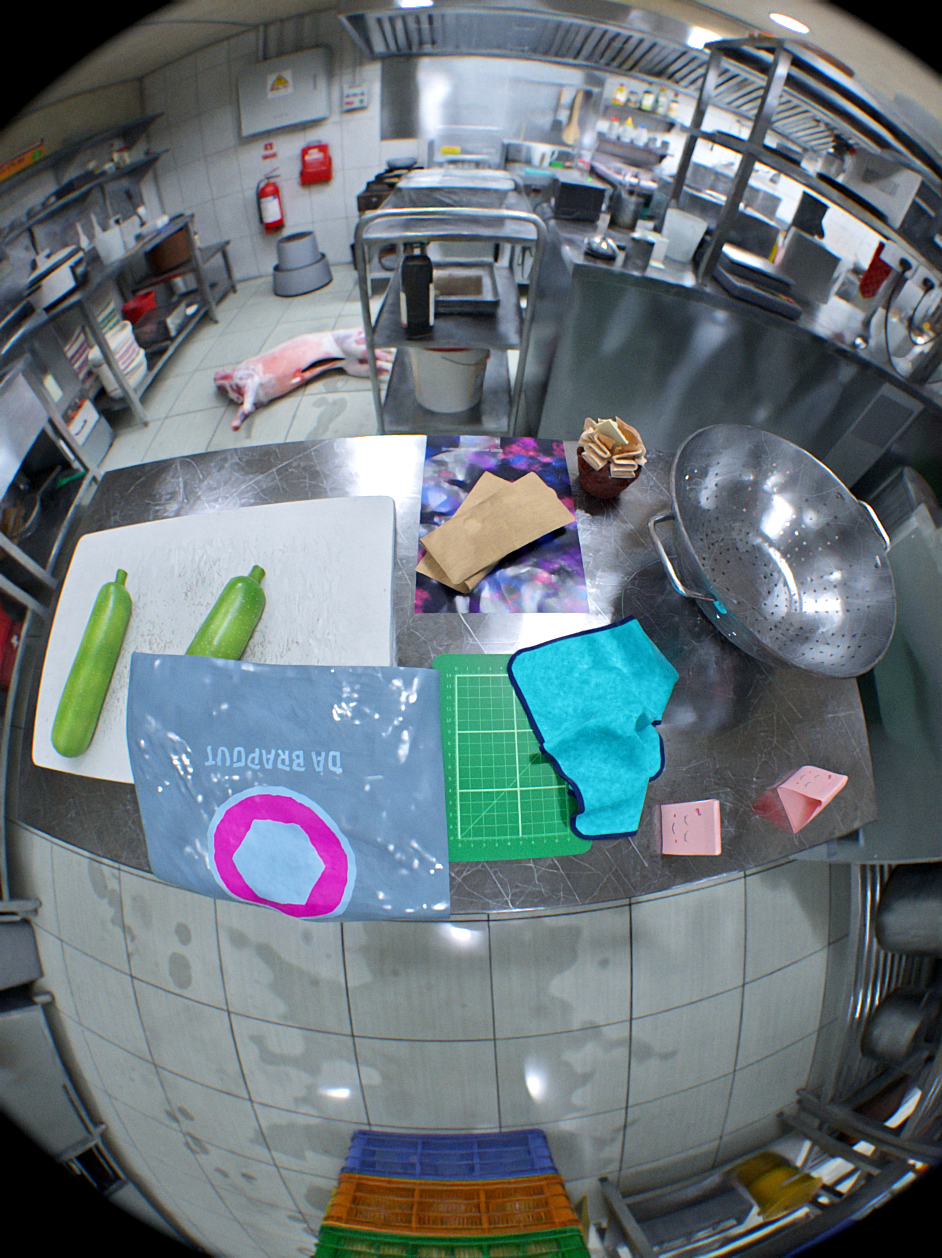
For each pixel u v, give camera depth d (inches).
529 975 36.52
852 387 40.68
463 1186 15.66
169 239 54.95
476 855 12.69
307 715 13.25
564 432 53.70
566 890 12.52
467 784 13.61
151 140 32.33
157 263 58.87
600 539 18.08
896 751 27.19
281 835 12.10
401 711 13.71
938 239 16.28
